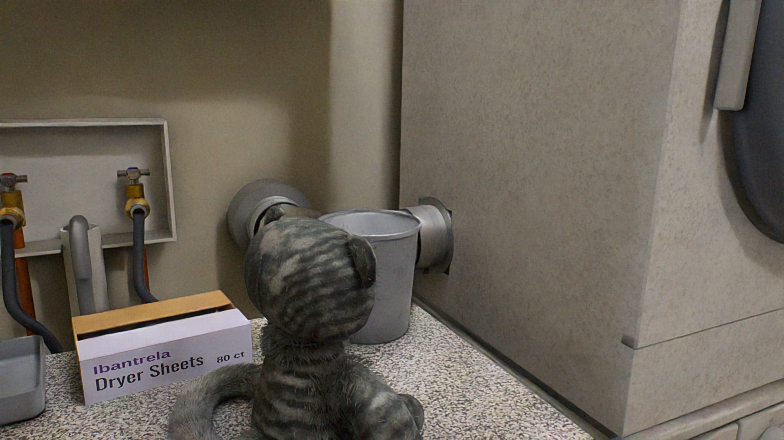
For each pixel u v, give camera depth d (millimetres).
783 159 563
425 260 914
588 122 627
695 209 589
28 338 652
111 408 570
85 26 868
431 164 947
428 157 953
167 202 962
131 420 551
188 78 951
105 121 851
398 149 1166
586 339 662
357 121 1110
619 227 602
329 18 1037
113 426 541
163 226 985
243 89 996
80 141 897
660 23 535
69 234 836
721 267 634
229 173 1019
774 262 683
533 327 747
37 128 867
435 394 607
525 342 765
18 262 864
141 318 663
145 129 936
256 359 673
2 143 851
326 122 1081
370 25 1076
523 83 718
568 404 706
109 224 944
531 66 702
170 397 591
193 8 930
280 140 1048
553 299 706
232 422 551
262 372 466
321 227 436
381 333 714
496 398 602
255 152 1032
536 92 698
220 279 1057
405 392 609
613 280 616
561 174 672
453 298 924
